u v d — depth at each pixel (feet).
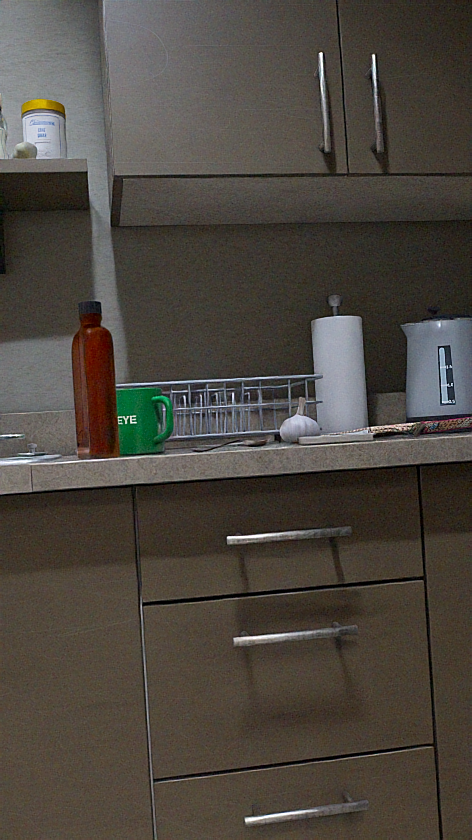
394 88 4.765
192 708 3.628
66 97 5.499
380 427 4.177
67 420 5.394
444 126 4.809
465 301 5.924
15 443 5.336
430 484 3.836
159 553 3.623
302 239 5.739
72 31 5.518
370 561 3.779
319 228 5.761
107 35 4.501
